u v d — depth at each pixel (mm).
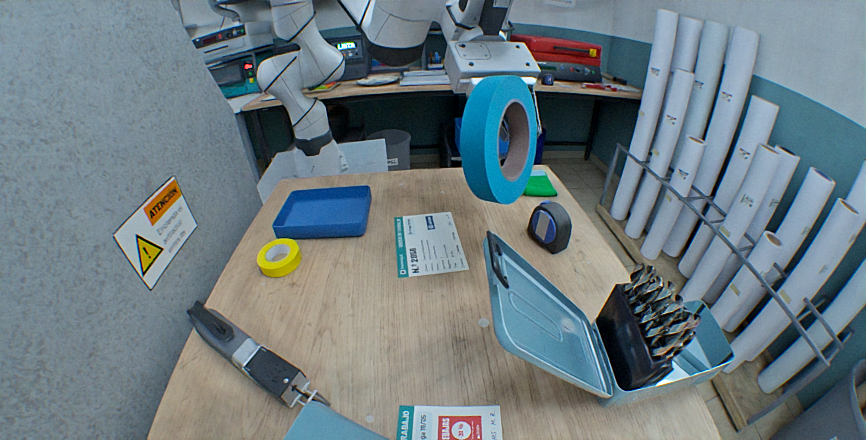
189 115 391
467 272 427
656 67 1266
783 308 574
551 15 2010
